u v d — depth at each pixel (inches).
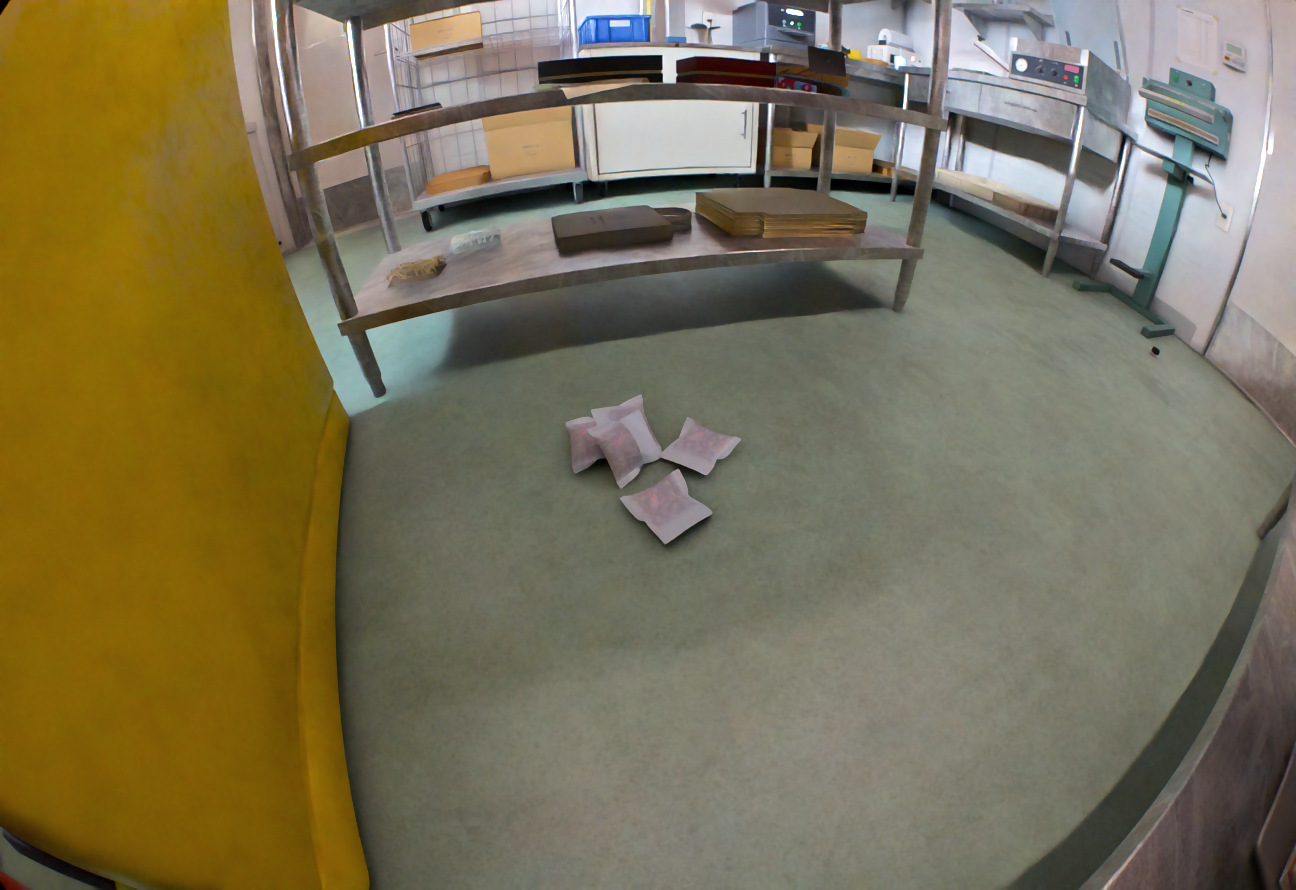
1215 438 26.96
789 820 12.78
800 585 20.38
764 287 45.82
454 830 12.26
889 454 26.77
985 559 20.54
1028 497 23.49
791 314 41.03
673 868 11.70
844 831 12.19
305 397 22.43
